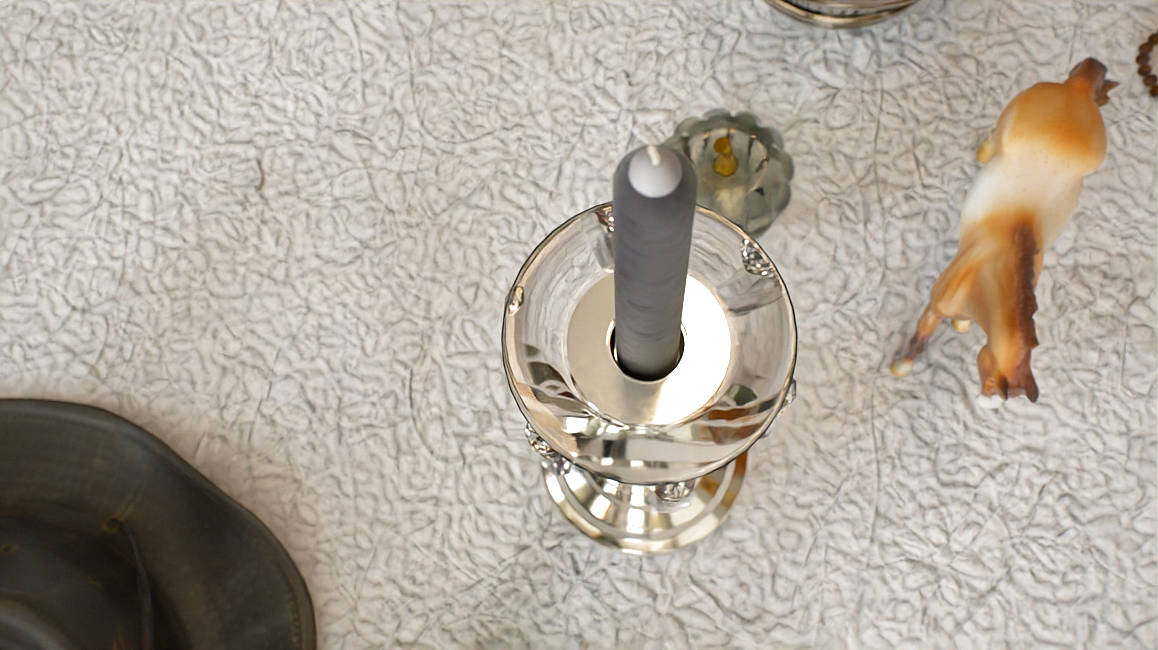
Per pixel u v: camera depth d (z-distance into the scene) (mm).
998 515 653
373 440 689
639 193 216
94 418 696
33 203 742
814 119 719
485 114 736
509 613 659
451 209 721
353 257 718
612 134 726
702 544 660
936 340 679
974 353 676
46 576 589
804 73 727
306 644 650
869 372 678
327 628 664
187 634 660
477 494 677
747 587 653
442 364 697
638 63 737
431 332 703
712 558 658
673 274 261
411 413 691
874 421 670
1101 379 667
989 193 582
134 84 758
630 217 222
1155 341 670
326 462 688
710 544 660
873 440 668
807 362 682
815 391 677
